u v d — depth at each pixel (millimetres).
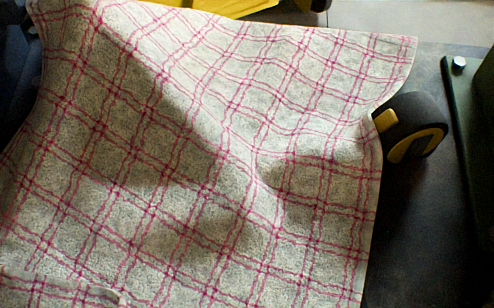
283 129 537
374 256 484
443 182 533
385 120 480
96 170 460
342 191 491
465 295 471
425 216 511
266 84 550
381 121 483
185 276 449
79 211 448
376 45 618
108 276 431
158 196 459
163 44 510
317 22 1885
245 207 462
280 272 459
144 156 468
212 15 609
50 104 443
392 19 1932
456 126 567
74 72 446
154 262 446
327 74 588
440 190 528
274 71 561
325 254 472
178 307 437
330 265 467
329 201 490
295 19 1882
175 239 451
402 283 472
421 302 464
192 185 463
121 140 468
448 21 1958
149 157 468
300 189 496
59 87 443
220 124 493
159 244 448
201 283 448
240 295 444
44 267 426
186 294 443
